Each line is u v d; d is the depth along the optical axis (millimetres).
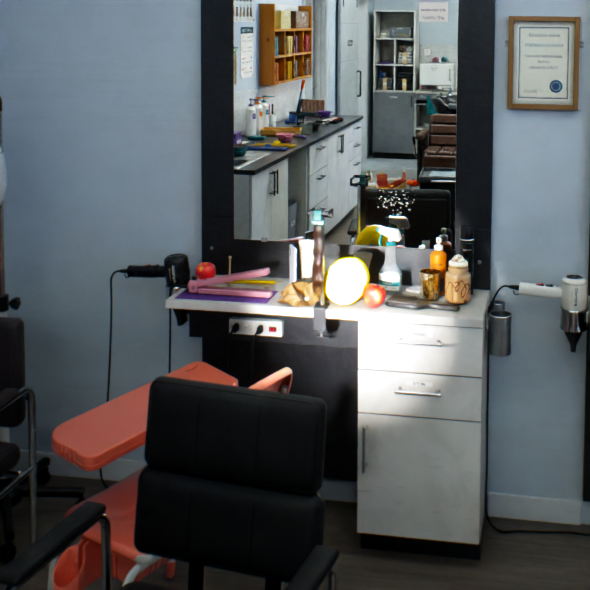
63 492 3342
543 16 3213
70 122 3544
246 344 3461
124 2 3477
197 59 3446
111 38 3495
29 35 3546
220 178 3434
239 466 2065
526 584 2973
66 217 3573
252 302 3120
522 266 3307
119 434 2498
